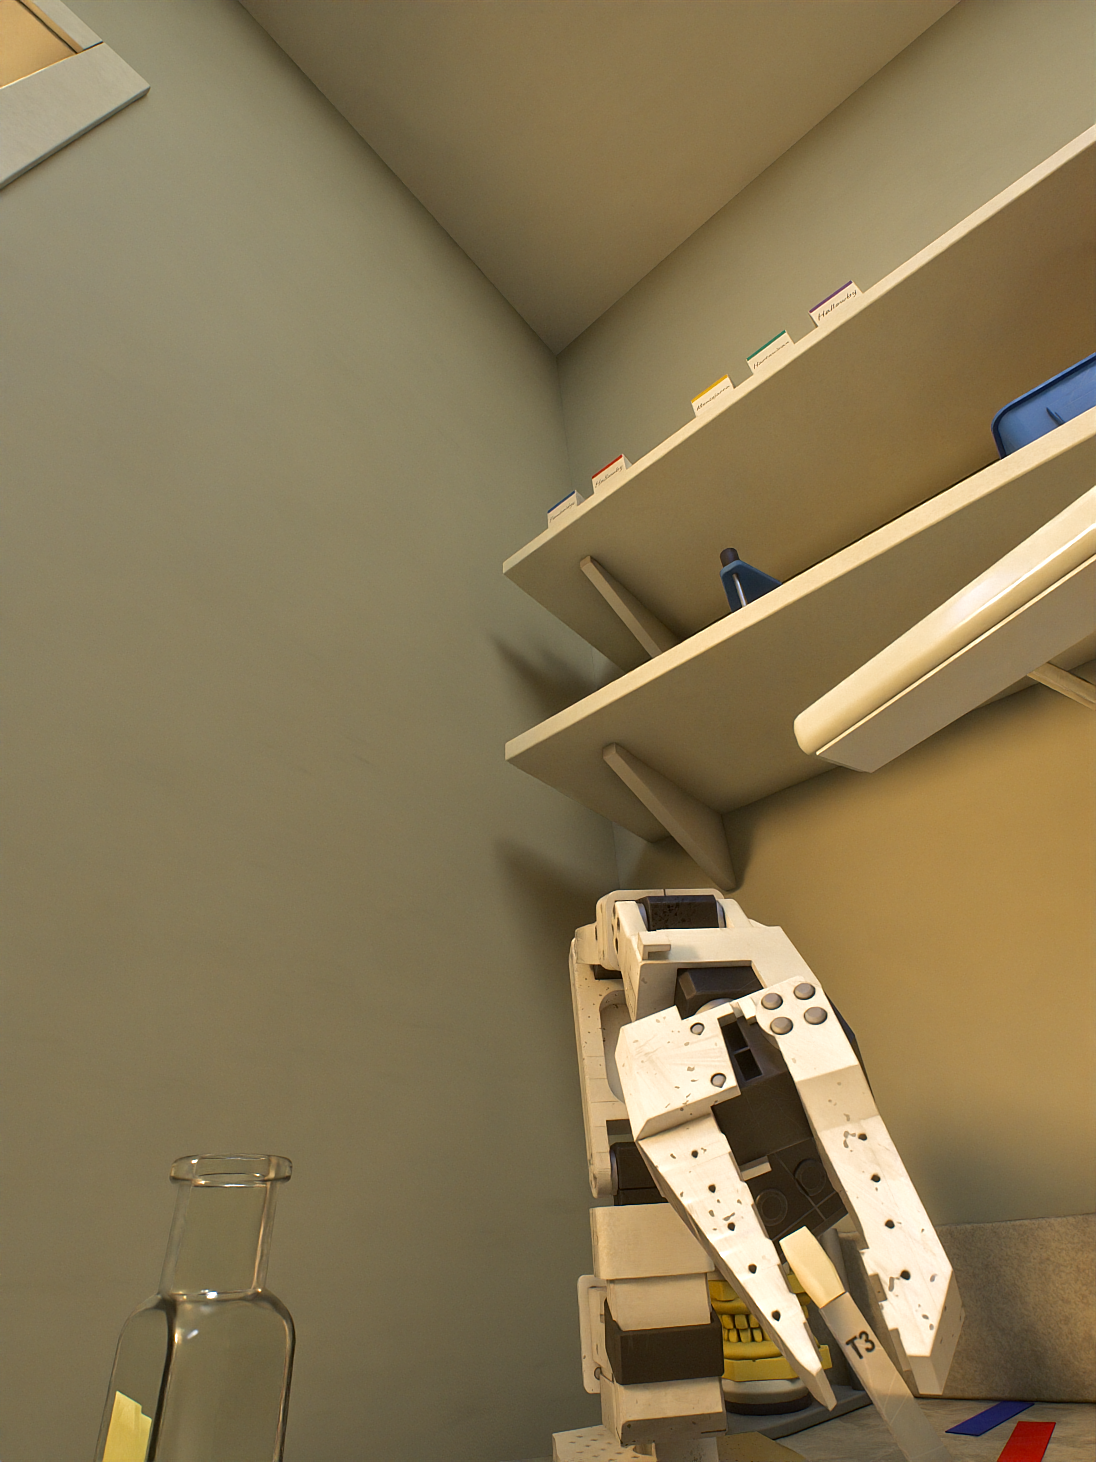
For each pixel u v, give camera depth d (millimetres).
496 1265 489
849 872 663
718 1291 454
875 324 623
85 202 640
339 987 494
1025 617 316
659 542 817
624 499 767
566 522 796
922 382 670
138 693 473
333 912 518
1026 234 565
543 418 1407
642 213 1458
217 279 752
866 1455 353
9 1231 304
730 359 1179
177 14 956
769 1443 343
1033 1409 398
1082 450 424
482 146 1350
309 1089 444
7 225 555
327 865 532
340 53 1223
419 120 1311
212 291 735
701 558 840
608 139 1350
